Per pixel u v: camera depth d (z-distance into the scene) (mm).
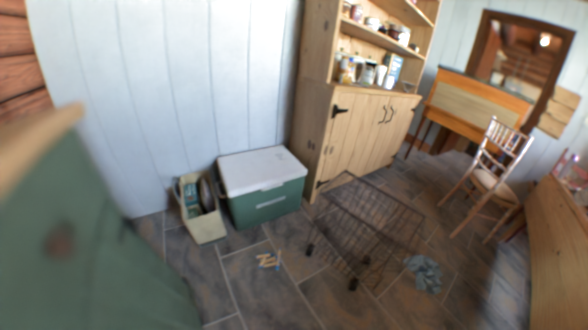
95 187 209
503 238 921
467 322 536
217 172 1079
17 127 80
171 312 319
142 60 533
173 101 715
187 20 548
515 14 804
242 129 1016
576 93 553
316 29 744
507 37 1664
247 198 850
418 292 722
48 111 128
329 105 821
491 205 1387
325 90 817
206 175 1007
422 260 844
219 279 716
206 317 558
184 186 892
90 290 126
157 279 335
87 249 148
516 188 1262
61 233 96
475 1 1087
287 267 828
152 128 713
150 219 896
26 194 71
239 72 817
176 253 770
